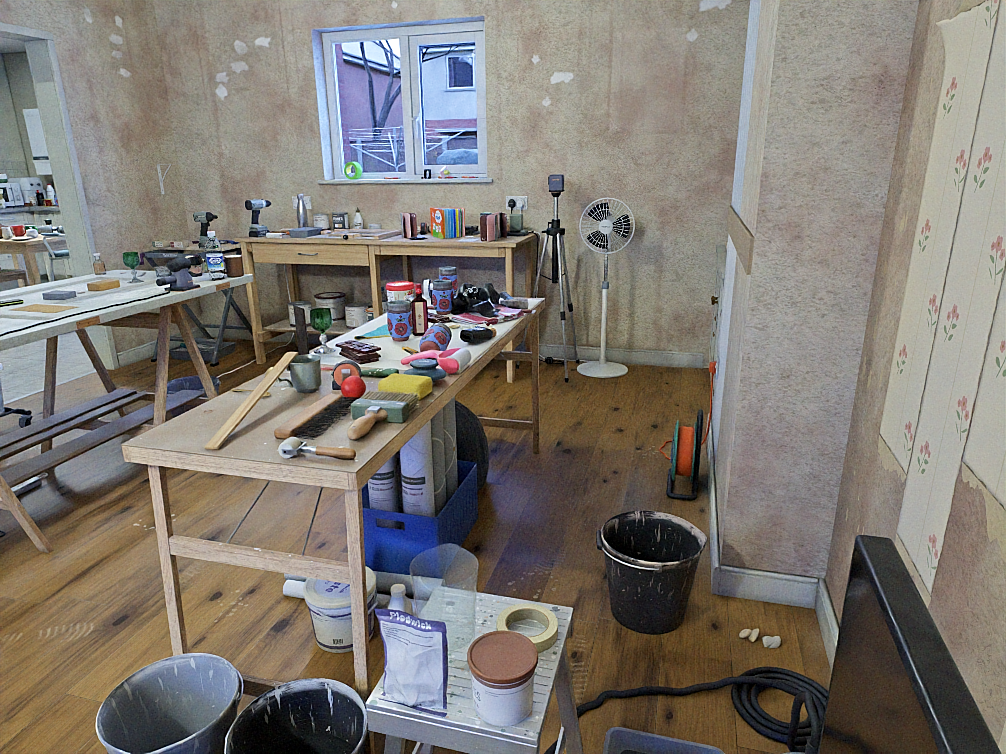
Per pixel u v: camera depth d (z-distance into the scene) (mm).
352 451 1345
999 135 1072
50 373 3045
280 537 2483
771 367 1878
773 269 1799
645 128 4072
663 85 3973
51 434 2786
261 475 1368
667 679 1776
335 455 1347
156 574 2270
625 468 2994
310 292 5057
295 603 2108
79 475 3012
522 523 2553
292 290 4976
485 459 2752
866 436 1697
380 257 4338
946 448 1188
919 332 1369
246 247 4403
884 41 1579
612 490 2797
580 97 4119
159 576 2258
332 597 1851
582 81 4088
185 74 4793
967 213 1174
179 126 4933
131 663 1864
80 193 4227
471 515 2483
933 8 1435
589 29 3990
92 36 4248
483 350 2125
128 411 3794
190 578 2245
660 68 3950
